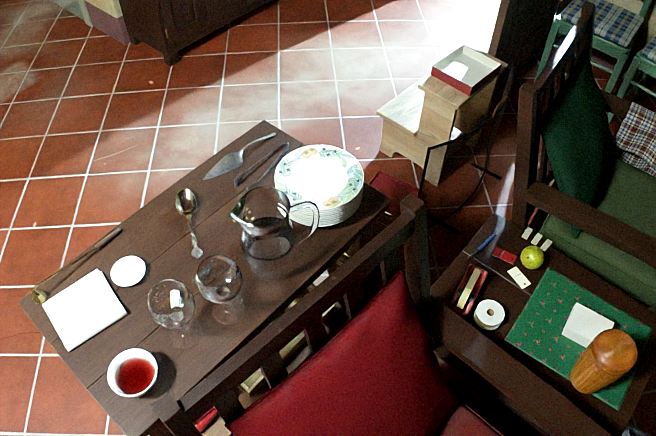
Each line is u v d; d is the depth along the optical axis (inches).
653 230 66.98
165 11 105.58
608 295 57.62
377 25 125.91
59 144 100.05
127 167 95.93
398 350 44.61
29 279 80.50
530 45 111.48
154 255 46.92
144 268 45.31
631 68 93.38
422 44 120.85
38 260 82.83
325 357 41.32
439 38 122.64
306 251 47.29
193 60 116.74
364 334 43.14
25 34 126.62
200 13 113.23
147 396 38.78
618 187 71.83
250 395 61.14
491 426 52.03
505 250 61.66
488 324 54.34
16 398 68.10
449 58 82.89
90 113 105.76
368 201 50.92
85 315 42.77
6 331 74.59
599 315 53.72
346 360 41.83
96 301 43.62
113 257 46.74
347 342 42.06
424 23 126.78
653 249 55.99
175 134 101.38
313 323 40.26
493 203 90.73
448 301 57.44
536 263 58.15
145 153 98.18
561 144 60.19
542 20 110.58
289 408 39.27
